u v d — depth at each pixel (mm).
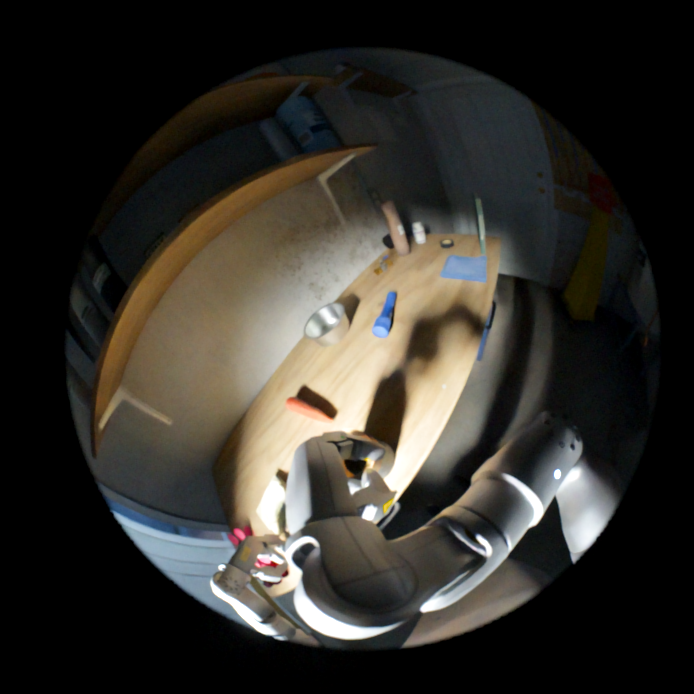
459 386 298
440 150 788
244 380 511
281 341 583
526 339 1004
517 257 1191
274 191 327
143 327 217
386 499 110
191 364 361
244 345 486
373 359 429
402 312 484
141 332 213
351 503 83
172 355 308
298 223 481
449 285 468
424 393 323
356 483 169
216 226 249
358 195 595
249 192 219
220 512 450
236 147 196
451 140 646
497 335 1156
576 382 606
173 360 312
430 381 332
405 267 627
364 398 374
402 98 339
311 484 85
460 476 746
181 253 193
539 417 93
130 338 154
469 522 51
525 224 876
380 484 133
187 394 359
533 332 995
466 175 883
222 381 451
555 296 1001
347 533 53
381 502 104
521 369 920
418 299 488
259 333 515
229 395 477
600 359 499
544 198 538
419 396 324
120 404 146
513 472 63
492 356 1090
